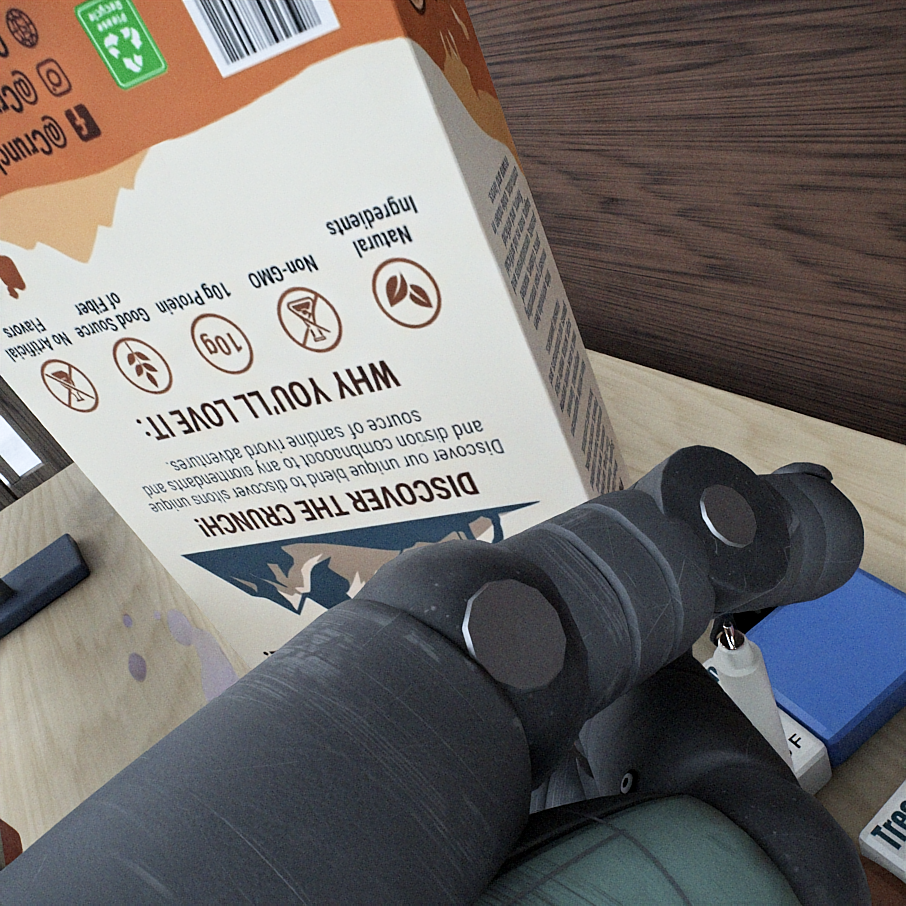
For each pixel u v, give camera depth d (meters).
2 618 0.548
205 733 0.071
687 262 0.482
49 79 0.226
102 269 0.265
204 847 0.060
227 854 0.059
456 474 0.293
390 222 0.233
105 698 0.459
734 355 0.501
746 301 0.463
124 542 0.589
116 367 0.292
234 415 0.296
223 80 0.216
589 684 0.093
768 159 0.391
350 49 0.204
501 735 0.077
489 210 0.237
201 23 0.208
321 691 0.073
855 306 0.405
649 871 0.071
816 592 0.126
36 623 0.549
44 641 0.528
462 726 0.074
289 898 0.058
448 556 0.090
